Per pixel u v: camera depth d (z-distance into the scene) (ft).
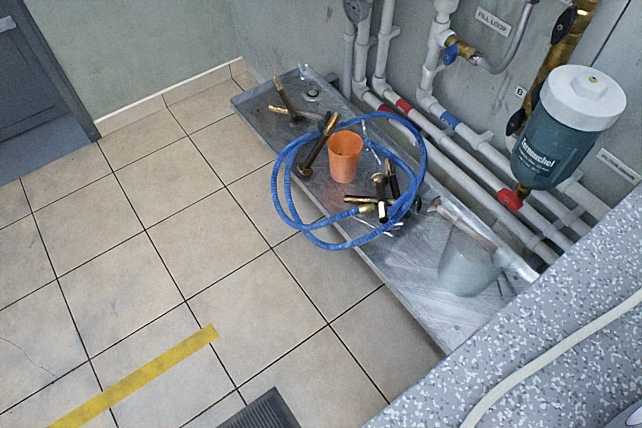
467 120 2.714
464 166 2.967
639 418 0.778
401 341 3.803
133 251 4.316
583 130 1.459
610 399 0.861
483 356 0.918
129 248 4.336
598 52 1.808
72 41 4.228
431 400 0.868
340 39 3.445
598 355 0.914
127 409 3.469
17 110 5.027
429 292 2.604
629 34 1.659
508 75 2.274
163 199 4.683
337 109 3.506
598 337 0.937
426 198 3.001
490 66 2.171
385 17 2.644
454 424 0.841
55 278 4.142
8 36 4.415
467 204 3.155
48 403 3.481
